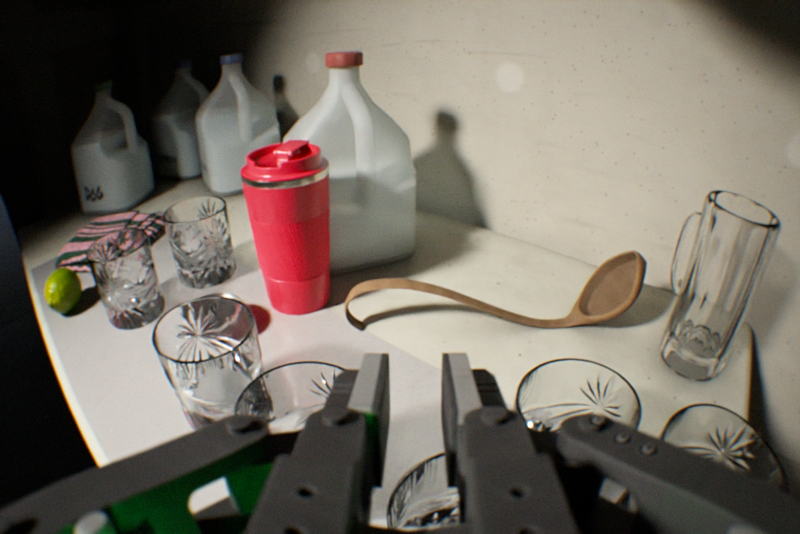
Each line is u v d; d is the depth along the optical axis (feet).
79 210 2.572
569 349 1.407
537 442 0.267
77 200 5.316
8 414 3.566
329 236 1.565
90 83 4.854
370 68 2.371
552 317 1.567
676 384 1.207
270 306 1.630
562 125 1.821
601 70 1.601
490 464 0.198
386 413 0.373
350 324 1.541
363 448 0.252
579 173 1.857
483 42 1.893
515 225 2.179
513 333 1.494
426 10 2.000
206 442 0.239
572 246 2.014
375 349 1.426
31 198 2.852
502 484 0.180
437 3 1.946
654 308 1.586
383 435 0.336
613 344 1.415
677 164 1.537
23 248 2.081
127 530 0.165
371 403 0.309
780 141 1.190
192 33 3.443
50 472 3.037
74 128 4.905
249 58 3.028
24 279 6.203
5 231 8.211
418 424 1.150
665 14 1.303
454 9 1.906
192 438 0.242
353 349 1.425
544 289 1.730
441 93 2.154
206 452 0.228
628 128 1.627
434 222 2.281
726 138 1.341
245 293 1.704
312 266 1.499
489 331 1.507
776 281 1.358
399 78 2.277
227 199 2.602
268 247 1.436
